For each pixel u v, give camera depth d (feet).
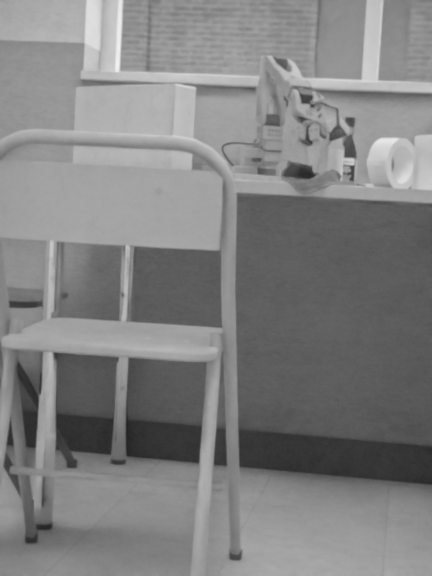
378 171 7.429
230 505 6.872
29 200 5.648
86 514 8.004
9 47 9.822
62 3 9.717
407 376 9.468
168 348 5.883
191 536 7.615
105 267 9.826
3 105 9.869
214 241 5.600
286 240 9.550
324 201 9.289
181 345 6.039
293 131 7.257
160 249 9.734
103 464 9.548
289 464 9.667
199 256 9.683
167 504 8.392
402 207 9.373
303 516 8.273
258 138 7.707
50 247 7.407
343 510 8.503
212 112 9.574
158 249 9.737
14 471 6.484
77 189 5.592
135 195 5.570
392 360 9.478
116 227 5.585
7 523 7.676
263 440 9.689
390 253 9.416
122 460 9.572
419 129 9.304
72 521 7.811
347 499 8.838
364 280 9.468
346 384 9.556
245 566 7.042
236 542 7.066
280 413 9.667
